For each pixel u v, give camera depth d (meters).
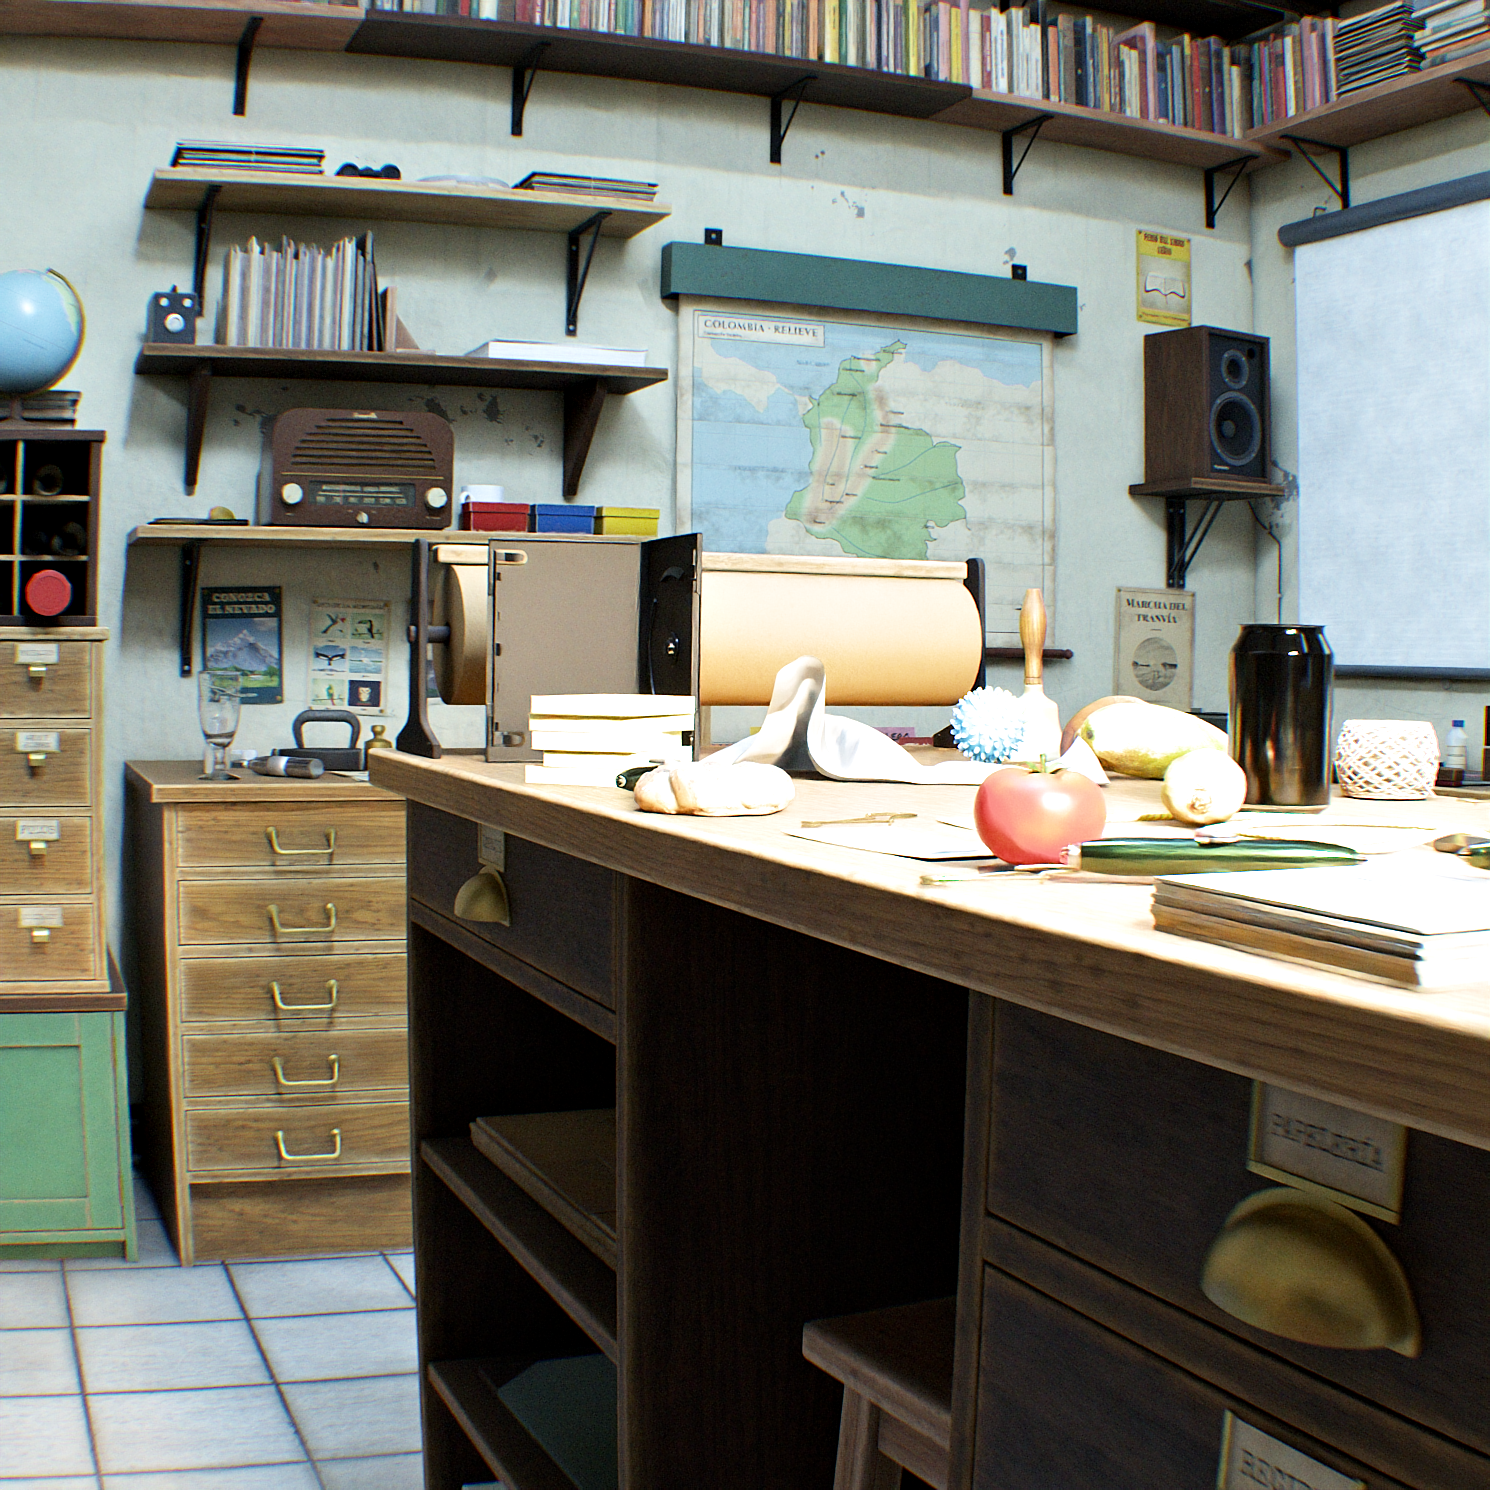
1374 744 1.263
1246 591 4.594
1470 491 3.837
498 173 3.814
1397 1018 0.501
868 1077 1.263
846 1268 1.263
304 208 3.591
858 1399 1.141
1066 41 4.103
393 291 3.558
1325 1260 0.547
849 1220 1.263
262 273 3.411
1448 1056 0.480
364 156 3.700
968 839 0.973
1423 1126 0.490
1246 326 4.571
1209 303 4.524
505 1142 1.661
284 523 3.427
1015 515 4.291
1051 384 4.323
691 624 1.501
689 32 3.751
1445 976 0.517
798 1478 1.257
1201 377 4.220
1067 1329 0.712
